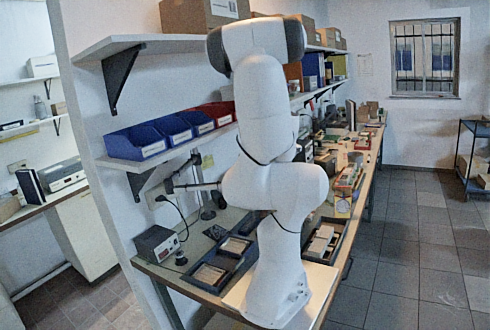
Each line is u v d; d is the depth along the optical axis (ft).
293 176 1.821
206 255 2.861
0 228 4.065
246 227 3.365
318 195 1.792
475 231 6.301
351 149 5.962
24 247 5.923
